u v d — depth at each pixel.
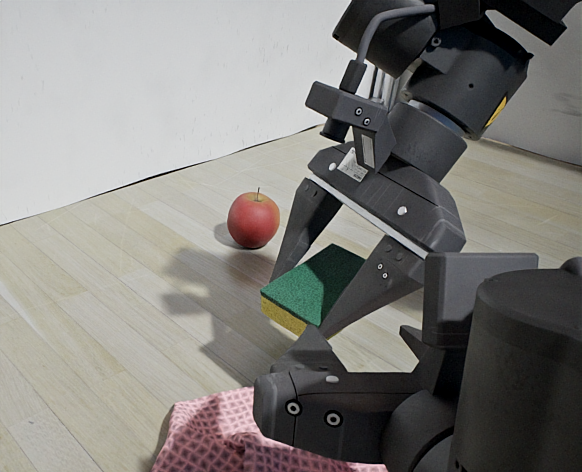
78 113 0.739
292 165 0.897
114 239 0.714
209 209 0.778
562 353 0.139
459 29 0.348
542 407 0.146
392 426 0.243
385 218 0.373
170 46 0.780
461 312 0.216
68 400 0.493
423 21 0.346
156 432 0.465
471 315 0.216
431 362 0.234
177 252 0.689
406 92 0.377
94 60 0.720
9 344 0.553
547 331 0.141
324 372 0.278
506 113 0.951
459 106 0.355
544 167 0.888
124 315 0.590
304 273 0.446
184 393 0.500
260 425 0.274
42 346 0.551
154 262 0.671
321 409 0.254
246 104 0.912
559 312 0.147
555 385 0.142
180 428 0.429
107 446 0.453
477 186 0.834
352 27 0.363
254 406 0.282
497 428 0.158
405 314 0.589
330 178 0.429
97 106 0.752
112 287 0.630
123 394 0.499
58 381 0.512
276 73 0.919
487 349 0.158
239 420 0.470
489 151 0.941
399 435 0.235
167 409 0.485
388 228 0.381
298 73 0.945
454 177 0.859
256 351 0.544
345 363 0.530
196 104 0.850
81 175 0.784
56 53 0.684
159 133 0.838
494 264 0.214
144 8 0.732
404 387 0.264
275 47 0.892
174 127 0.848
